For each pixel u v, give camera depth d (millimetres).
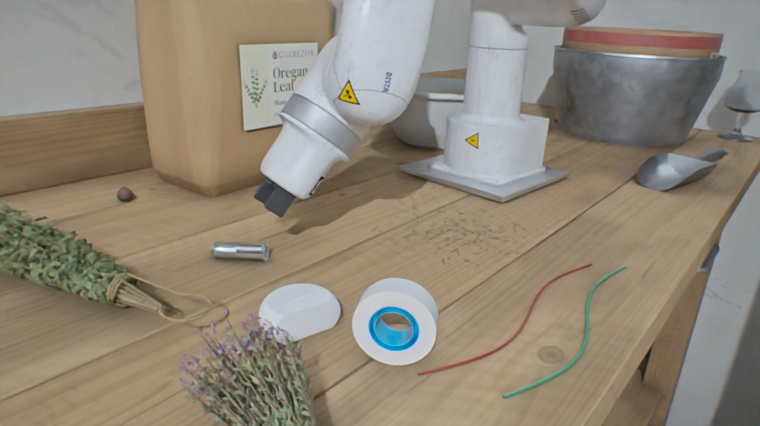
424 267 501
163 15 587
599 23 1318
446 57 1302
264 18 636
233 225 575
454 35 1304
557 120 1241
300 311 375
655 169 813
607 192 741
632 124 997
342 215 616
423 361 367
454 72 1301
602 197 721
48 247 424
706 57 959
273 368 285
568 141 1031
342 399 328
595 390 346
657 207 690
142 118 730
